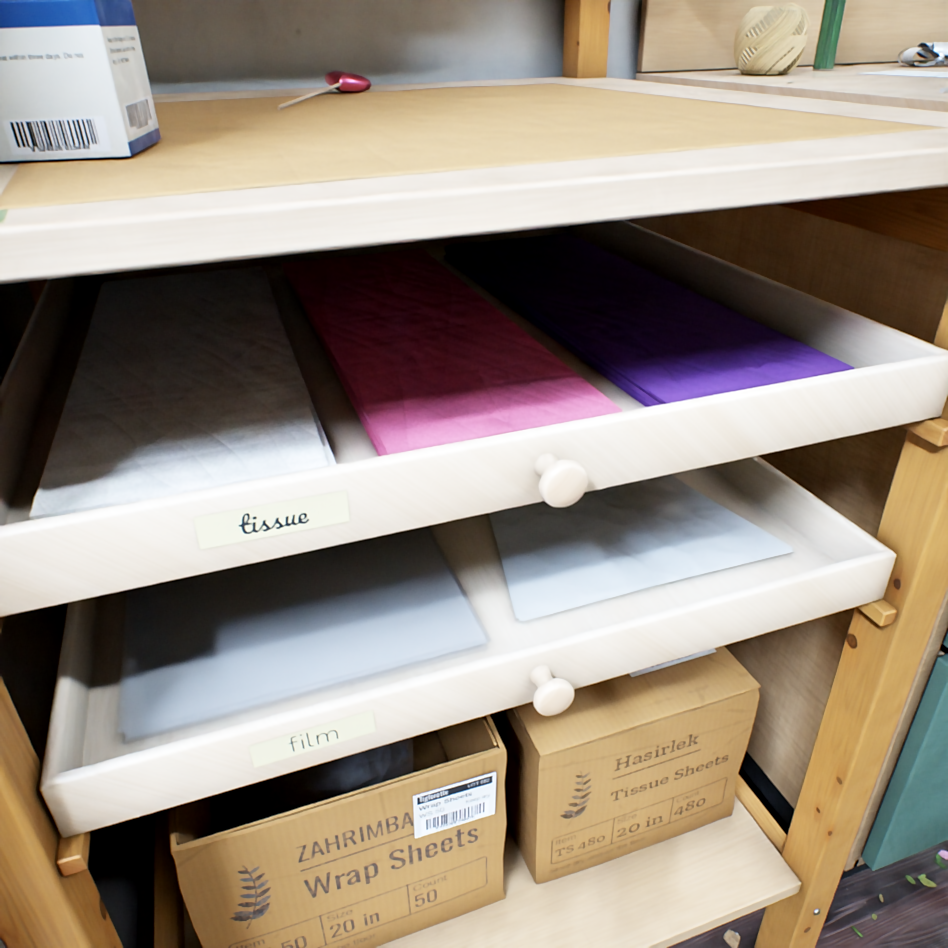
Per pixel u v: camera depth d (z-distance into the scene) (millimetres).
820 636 856
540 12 927
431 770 652
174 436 476
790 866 802
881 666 628
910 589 585
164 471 439
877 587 597
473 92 753
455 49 914
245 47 842
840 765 698
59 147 390
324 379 586
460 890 743
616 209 341
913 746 773
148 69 821
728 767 805
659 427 445
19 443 477
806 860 774
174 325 656
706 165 350
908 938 924
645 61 972
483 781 672
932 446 542
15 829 401
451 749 867
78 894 459
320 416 530
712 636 555
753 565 638
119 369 573
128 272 834
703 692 748
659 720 724
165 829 872
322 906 680
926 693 745
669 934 745
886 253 679
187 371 567
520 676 505
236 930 658
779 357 570
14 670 698
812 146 396
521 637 568
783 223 792
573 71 921
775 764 984
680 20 963
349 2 855
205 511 372
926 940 922
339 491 393
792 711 930
